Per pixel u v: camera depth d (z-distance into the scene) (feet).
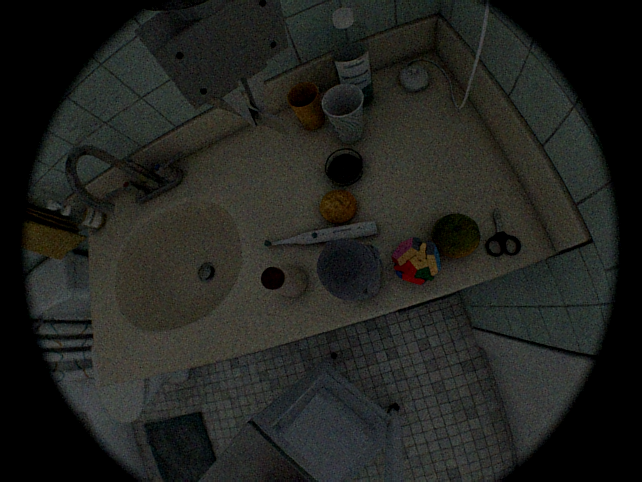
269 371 4.434
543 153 1.258
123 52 1.292
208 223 2.493
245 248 1.918
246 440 1.632
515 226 1.490
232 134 2.189
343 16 1.268
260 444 1.604
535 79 1.094
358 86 1.705
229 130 2.143
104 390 3.573
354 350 4.167
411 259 1.369
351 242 0.998
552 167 1.232
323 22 1.530
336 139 1.921
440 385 3.742
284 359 4.415
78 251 3.190
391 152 1.791
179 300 2.511
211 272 2.521
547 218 1.383
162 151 2.113
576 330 1.410
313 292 1.718
